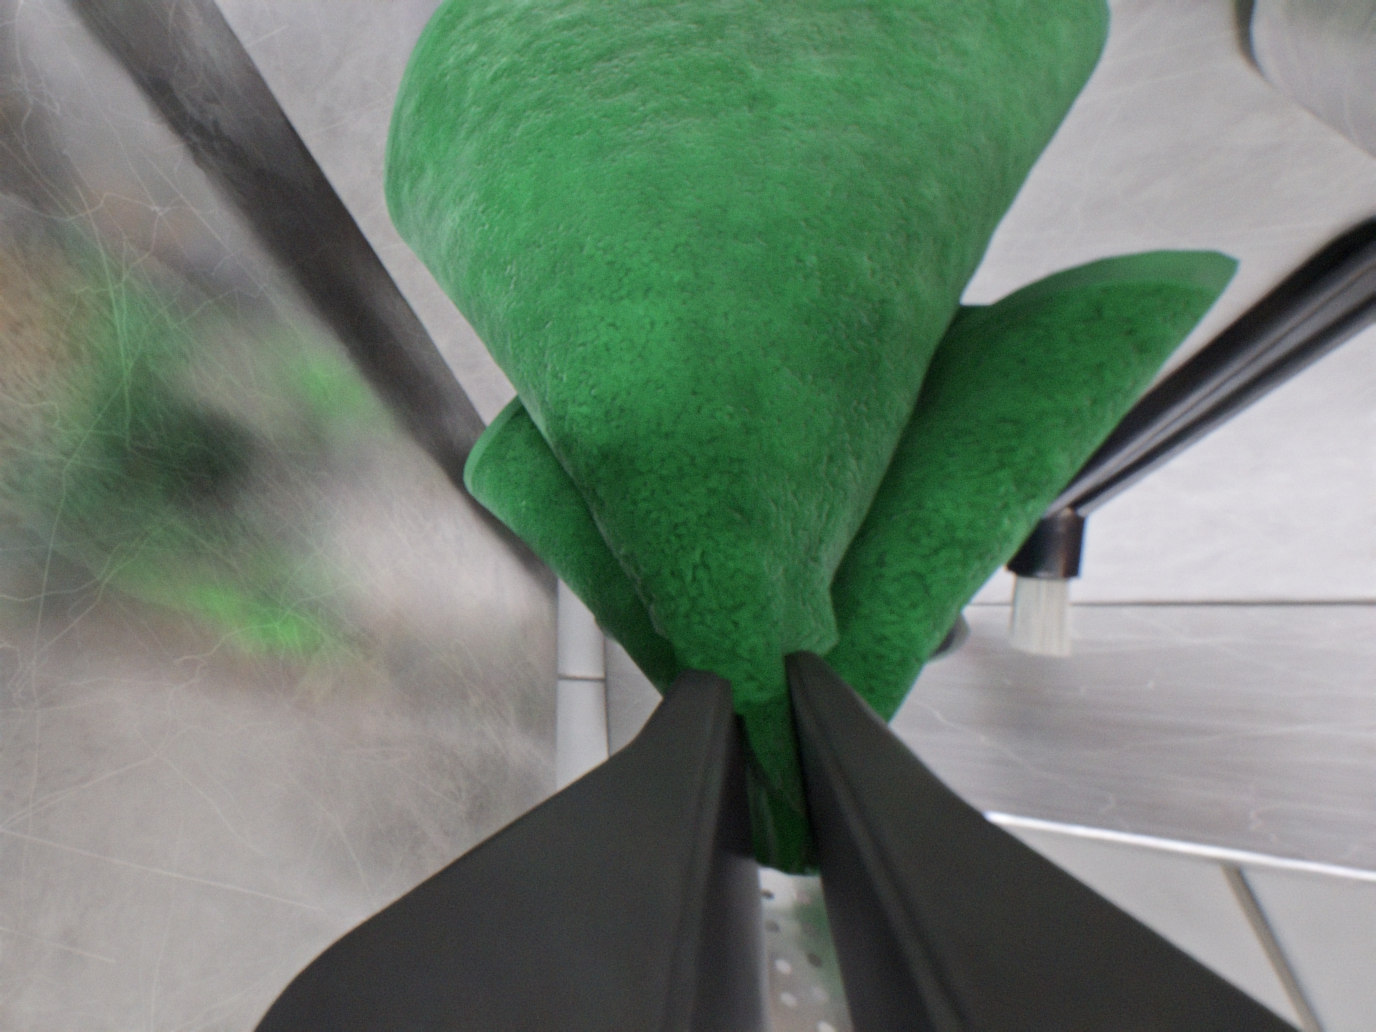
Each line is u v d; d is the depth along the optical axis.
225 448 0.167
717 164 0.083
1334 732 0.193
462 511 0.284
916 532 0.069
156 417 0.149
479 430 0.321
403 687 0.216
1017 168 0.084
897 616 0.067
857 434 0.069
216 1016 0.132
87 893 0.115
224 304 0.177
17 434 0.121
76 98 0.148
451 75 0.130
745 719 0.060
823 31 0.088
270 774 0.158
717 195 0.081
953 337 0.081
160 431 0.150
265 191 0.204
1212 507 0.192
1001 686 0.245
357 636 0.200
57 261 0.135
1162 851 0.204
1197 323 0.064
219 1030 0.132
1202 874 0.206
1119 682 0.226
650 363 0.077
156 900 0.126
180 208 0.170
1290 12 0.102
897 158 0.078
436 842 0.215
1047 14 0.088
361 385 0.231
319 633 0.184
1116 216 0.140
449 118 0.127
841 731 0.050
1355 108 0.097
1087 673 0.233
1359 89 0.094
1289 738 0.198
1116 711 0.223
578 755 0.354
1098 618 0.239
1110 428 0.066
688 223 0.081
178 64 0.180
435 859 0.212
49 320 0.131
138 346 0.149
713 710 0.057
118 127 0.157
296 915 0.156
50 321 0.131
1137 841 0.205
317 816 0.169
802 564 0.067
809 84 0.084
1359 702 0.193
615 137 0.093
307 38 0.163
